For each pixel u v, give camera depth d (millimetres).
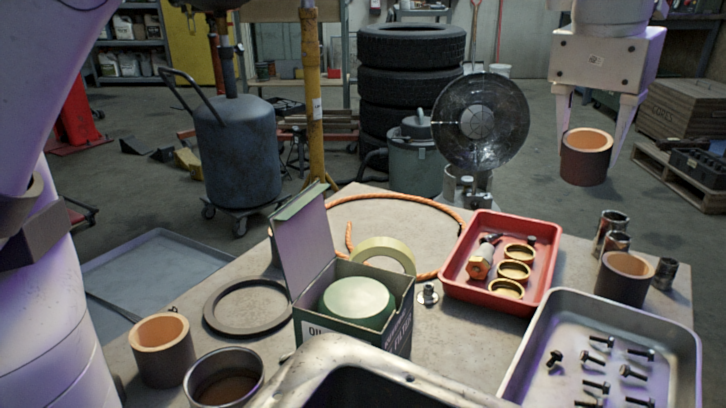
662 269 564
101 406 246
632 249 2121
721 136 3079
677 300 556
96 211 2298
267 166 2184
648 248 2127
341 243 679
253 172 2141
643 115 3549
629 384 433
